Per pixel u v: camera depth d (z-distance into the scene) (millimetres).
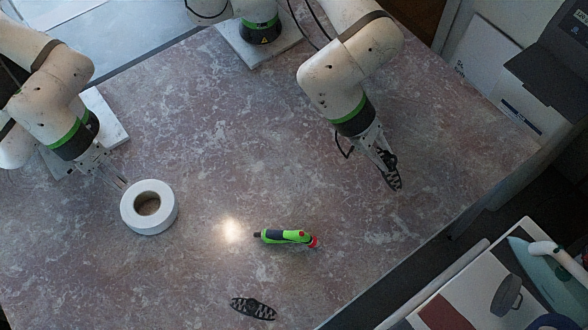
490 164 1486
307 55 1692
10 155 1230
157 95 1604
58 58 1111
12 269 1316
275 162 1484
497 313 1145
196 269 1321
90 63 1163
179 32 2878
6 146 1217
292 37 1708
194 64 1669
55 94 1085
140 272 1316
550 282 1178
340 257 1341
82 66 1139
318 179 1457
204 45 1711
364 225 1387
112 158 1488
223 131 1537
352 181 1455
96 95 1581
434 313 1201
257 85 1627
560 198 2367
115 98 1598
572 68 1714
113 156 1491
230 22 1741
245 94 1608
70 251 1343
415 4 3005
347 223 1390
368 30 938
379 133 1134
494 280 1246
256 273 1317
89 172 1207
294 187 1444
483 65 2248
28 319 1252
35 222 1384
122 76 1642
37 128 1077
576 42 1648
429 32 2892
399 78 1645
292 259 1337
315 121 1558
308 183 1451
